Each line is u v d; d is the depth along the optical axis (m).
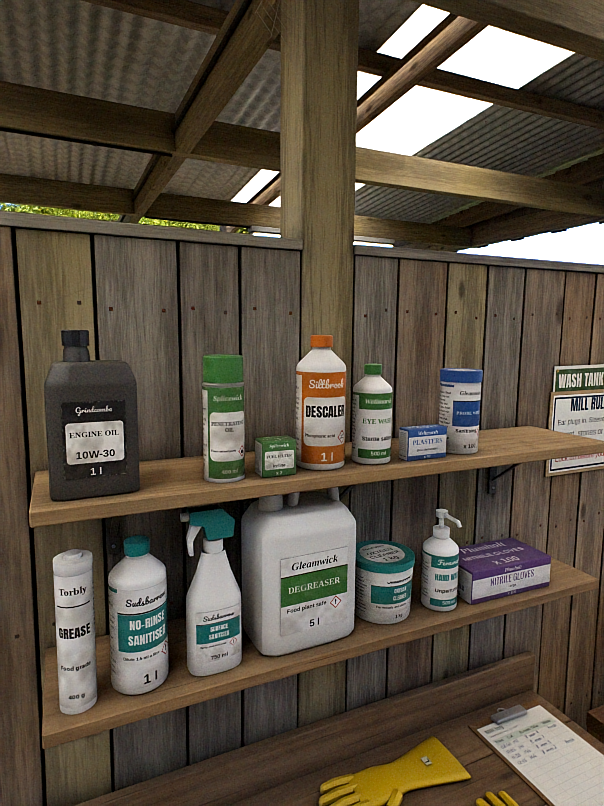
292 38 1.044
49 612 0.932
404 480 1.224
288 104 1.075
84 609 0.764
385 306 1.145
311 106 1.020
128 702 0.799
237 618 0.871
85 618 0.766
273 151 2.357
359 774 1.131
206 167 3.679
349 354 1.121
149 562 0.820
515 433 1.259
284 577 0.890
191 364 0.985
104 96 2.698
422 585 1.083
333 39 1.023
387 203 4.546
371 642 0.959
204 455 0.841
